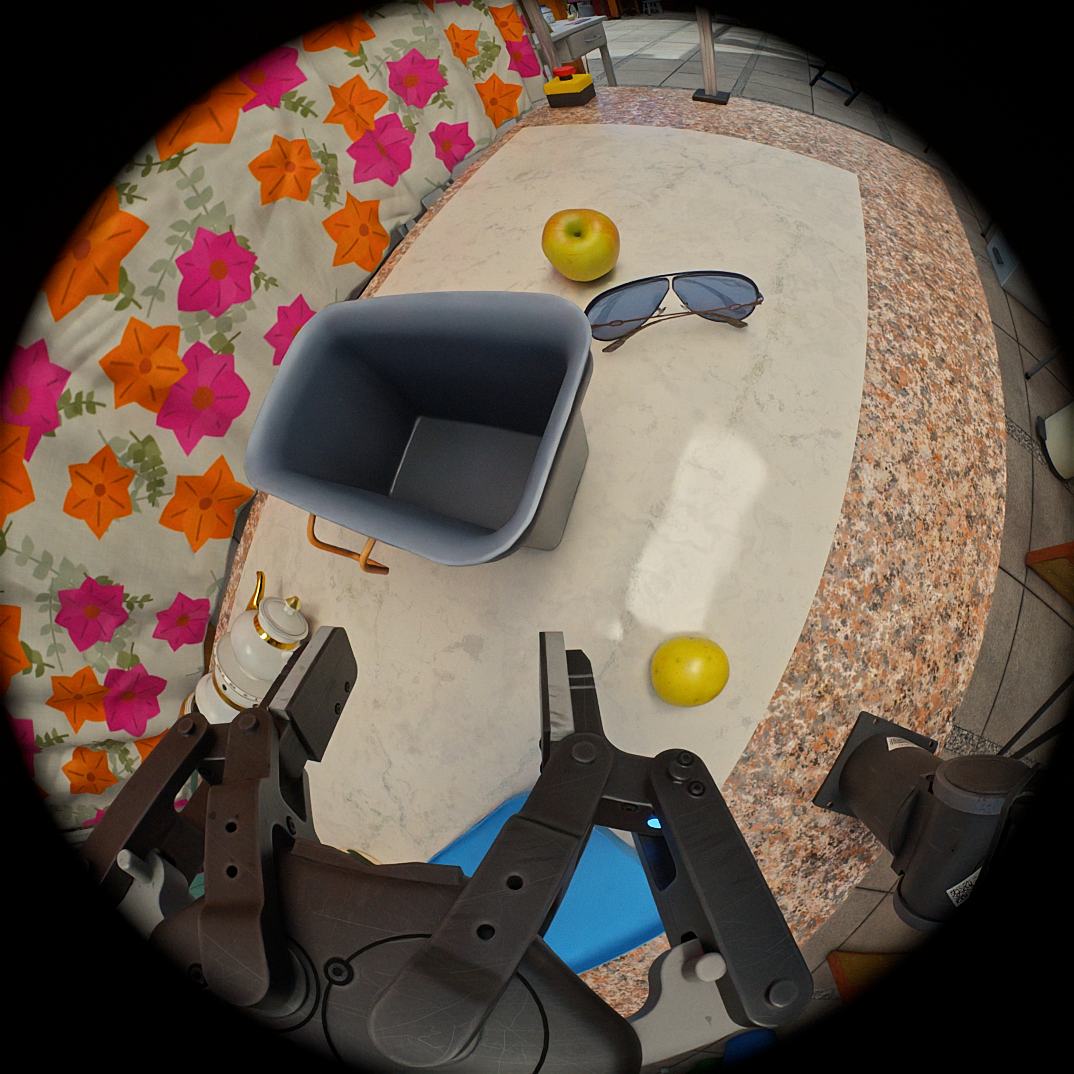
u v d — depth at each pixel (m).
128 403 0.227
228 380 0.322
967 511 0.188
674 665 0.212
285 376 0.214
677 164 0.314
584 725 0.081
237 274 0.265
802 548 0.233
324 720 0.090
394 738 0.298
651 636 0.255
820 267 0.250
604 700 0.256
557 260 0.276
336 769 0.311
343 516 0.171
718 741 0.229
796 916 0.173
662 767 0.065
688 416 0.270
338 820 0.303
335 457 0.268
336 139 0.255
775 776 0.211
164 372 0.242
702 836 0.050
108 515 0.241
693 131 0.319
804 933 0.164
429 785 0.282
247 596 0.381
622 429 0.283
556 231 0.259
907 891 0.077
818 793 0.195
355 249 0.371
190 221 0.187
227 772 0.055
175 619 0.354
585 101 0.386
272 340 0.340
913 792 0.114
